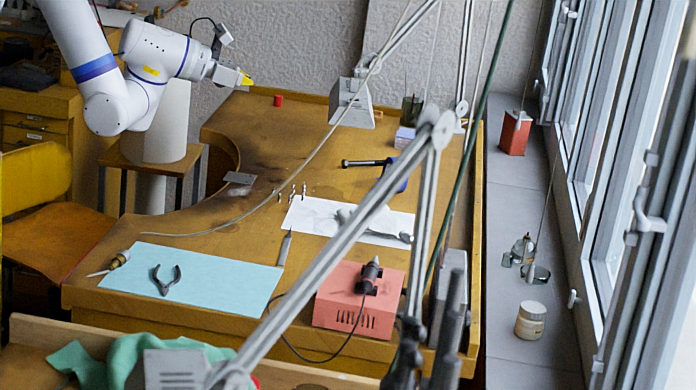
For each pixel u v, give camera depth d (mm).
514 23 3805
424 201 1381
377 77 3868
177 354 1302
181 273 2016
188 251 2110
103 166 3415
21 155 3115
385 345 1875
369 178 2649
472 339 1863
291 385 1675
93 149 3573
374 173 2688
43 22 3927
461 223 2449
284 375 1670
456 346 1206
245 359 1135
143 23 2275
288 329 1890
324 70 3968
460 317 1191
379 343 1875
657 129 1566
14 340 1715
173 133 3423
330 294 1882
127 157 3433
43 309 3652
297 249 2195
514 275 2403
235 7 3923
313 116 3073
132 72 2302
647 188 1597
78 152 3426
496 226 2668
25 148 3121
